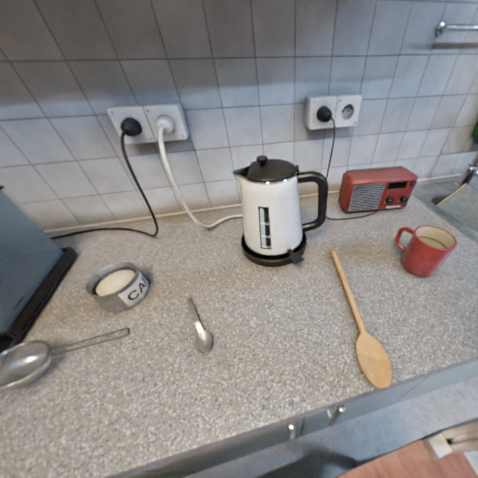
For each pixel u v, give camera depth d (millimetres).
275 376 336
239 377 336
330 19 491
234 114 566
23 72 430
